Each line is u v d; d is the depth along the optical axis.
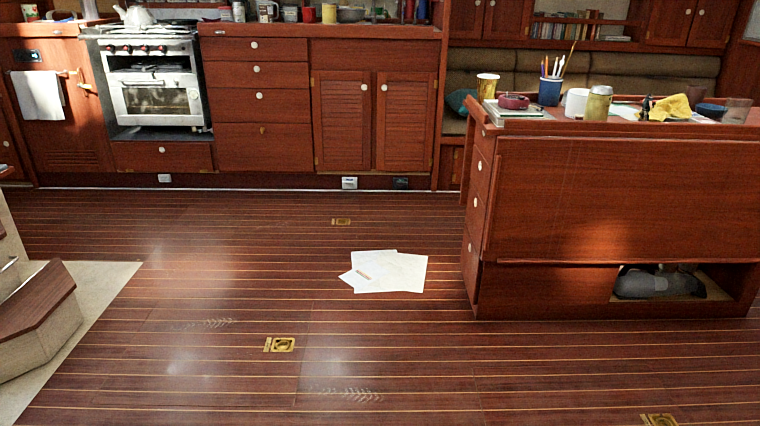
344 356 1.449
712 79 2.891
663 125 1.259
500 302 1.588
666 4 2.684
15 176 2.555
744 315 1.651
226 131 2.437
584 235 1.394
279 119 2.415
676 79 2.879
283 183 2.606
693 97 1.497
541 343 1.519
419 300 1.718
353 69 2.322
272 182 2.601
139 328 1.538
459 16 2.696
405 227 2.237
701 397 1.315
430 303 1.703
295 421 1.224
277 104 2.378
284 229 2.192
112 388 1.302
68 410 1.226
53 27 2.169
